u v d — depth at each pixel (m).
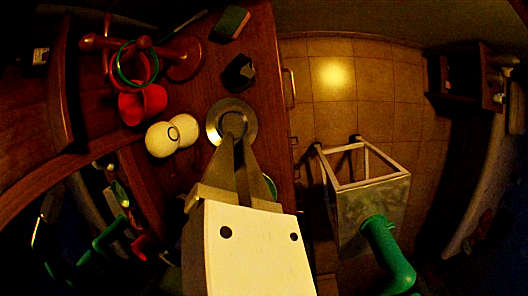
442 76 0.637
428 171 1.121
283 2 0.417
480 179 0.641
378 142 1.066
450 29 0.310
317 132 1.076
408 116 0.957
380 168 1.149
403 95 0.900
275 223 0.097
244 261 0.067
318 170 1.191
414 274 0.308
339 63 0.871
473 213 0.707
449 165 0.996
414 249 1.583
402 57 0.782
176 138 0.273
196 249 0.067
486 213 0.673
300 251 0.096
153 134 0.237
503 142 0.427
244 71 0.265
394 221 0.579
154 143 0.239
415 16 0.351
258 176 0.140
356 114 1.001
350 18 0.531
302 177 1.223
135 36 0.279
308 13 0.514
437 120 0.927
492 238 0.633
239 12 0.222
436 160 1.069
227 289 0.053
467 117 0.702
